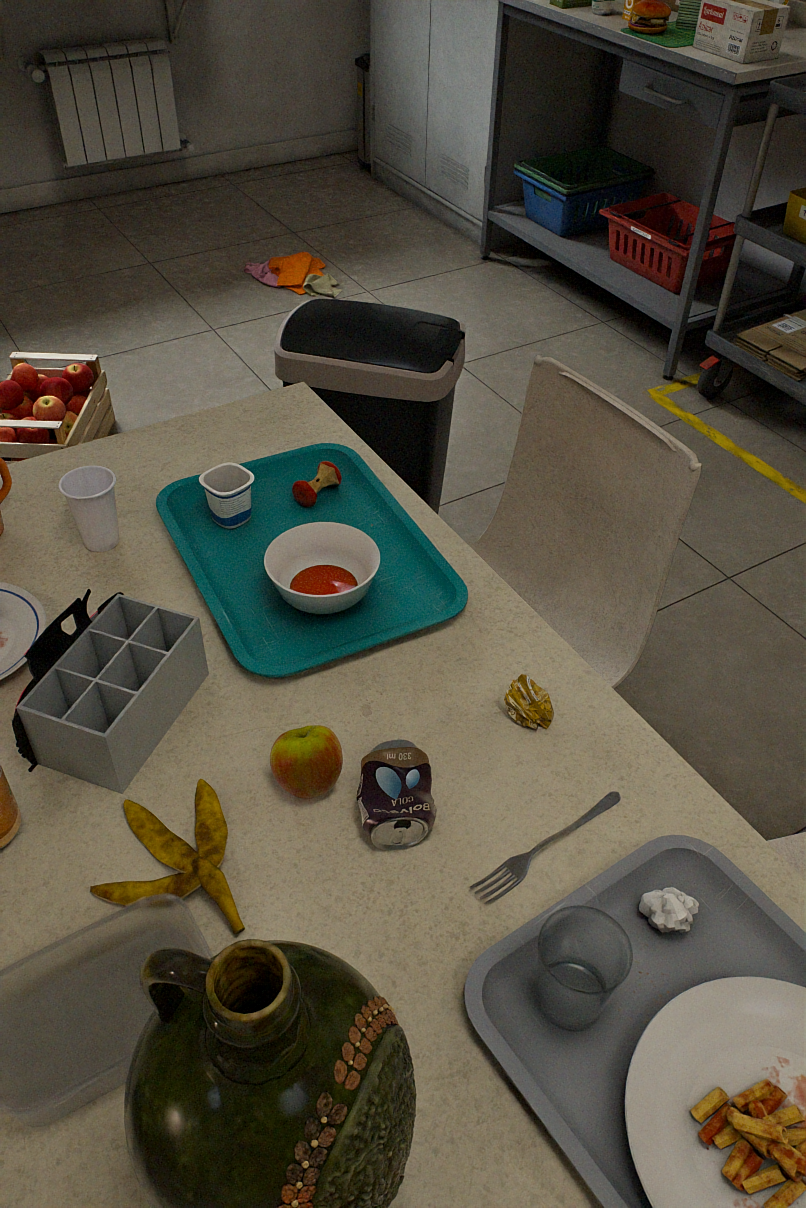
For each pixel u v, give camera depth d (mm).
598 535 1591
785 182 3101
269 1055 550
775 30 2495
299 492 1330
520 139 3567
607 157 3569
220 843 933
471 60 3461
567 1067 798
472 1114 774
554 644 1164
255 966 565
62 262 3625
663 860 933
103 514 1228
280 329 2090
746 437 2854
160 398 2939
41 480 1383
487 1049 812
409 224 3964
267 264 3632
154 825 957
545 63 3433
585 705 1094
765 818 1870
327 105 4417
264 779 1009
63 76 3676
